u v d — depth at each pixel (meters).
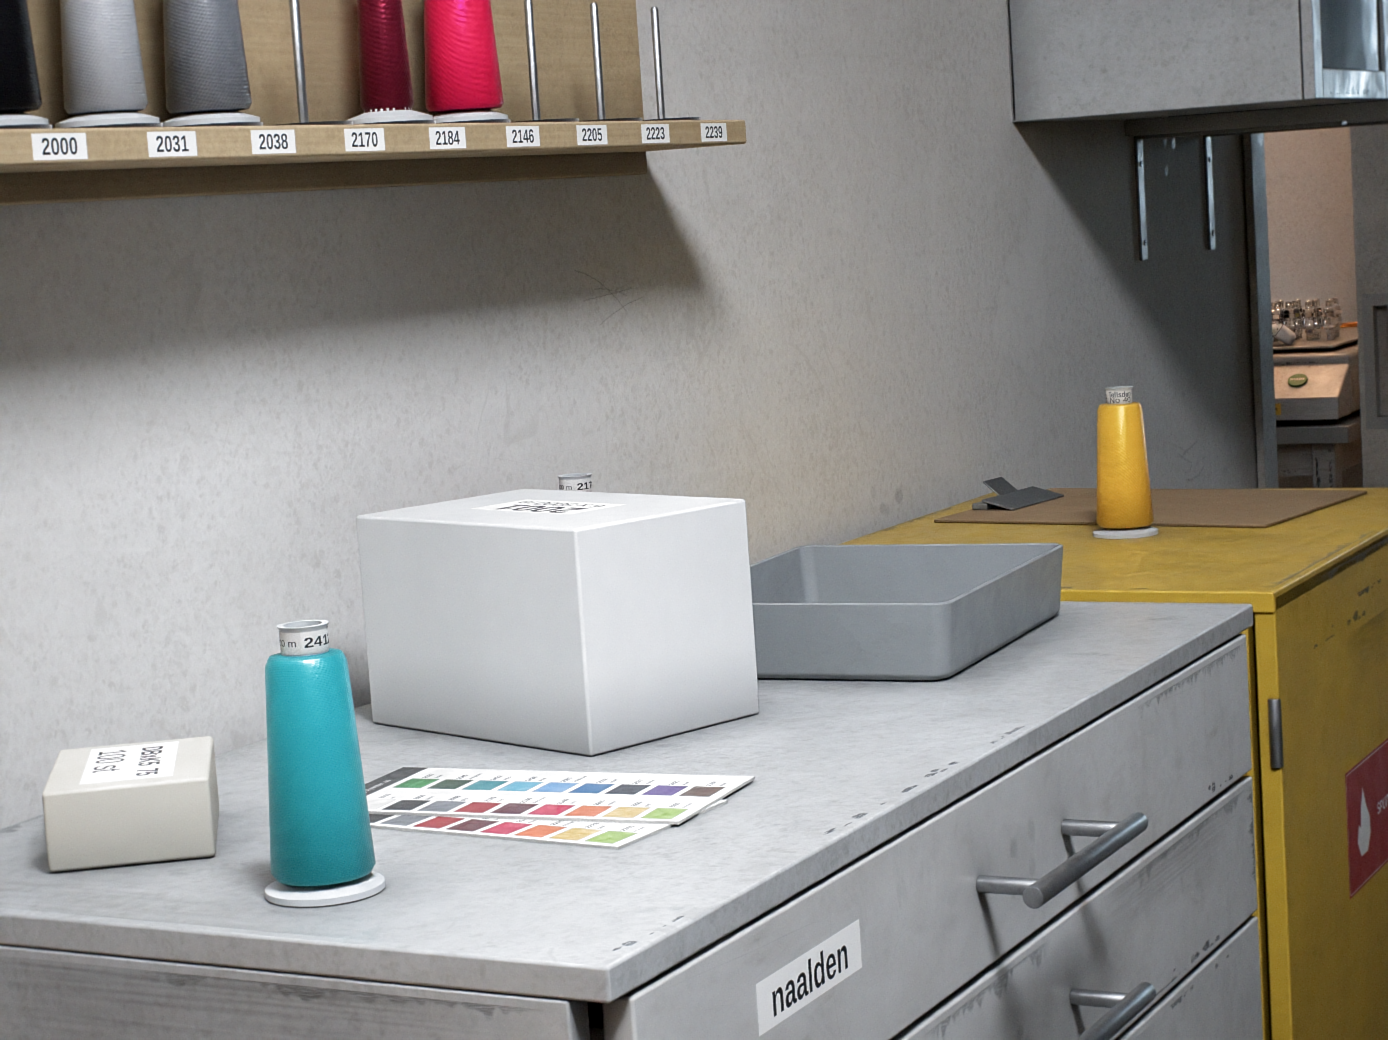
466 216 1.847
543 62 1.910
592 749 1.493
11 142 1.309
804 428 2.312
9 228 1.451
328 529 1.706
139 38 1.524
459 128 1.657
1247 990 1.850
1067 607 1.900
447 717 1.581
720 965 1.166
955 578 1.899
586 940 1.121
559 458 1.955
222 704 1.611
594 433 1.999
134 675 1.541
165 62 1.499
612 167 1.995
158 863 1.310
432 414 1.810
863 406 2.419
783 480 2.276
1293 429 4.581
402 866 1.271
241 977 1.171
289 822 1.208
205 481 1.598
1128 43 2.670
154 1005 1.197
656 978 1.122
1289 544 2.137
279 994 1.163
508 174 1.868
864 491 2.420
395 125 1.598
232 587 1.620
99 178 1.494
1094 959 1.581
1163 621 1.814
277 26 1.637
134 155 1.390
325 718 1.204
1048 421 2.827
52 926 1.220
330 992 1.149
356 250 1.733
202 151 1.438
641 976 1.104
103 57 1.410
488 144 1.687
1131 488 2.234
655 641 1.523
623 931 1.131
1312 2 2.581
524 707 1.529
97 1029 1.216
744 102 2.215
